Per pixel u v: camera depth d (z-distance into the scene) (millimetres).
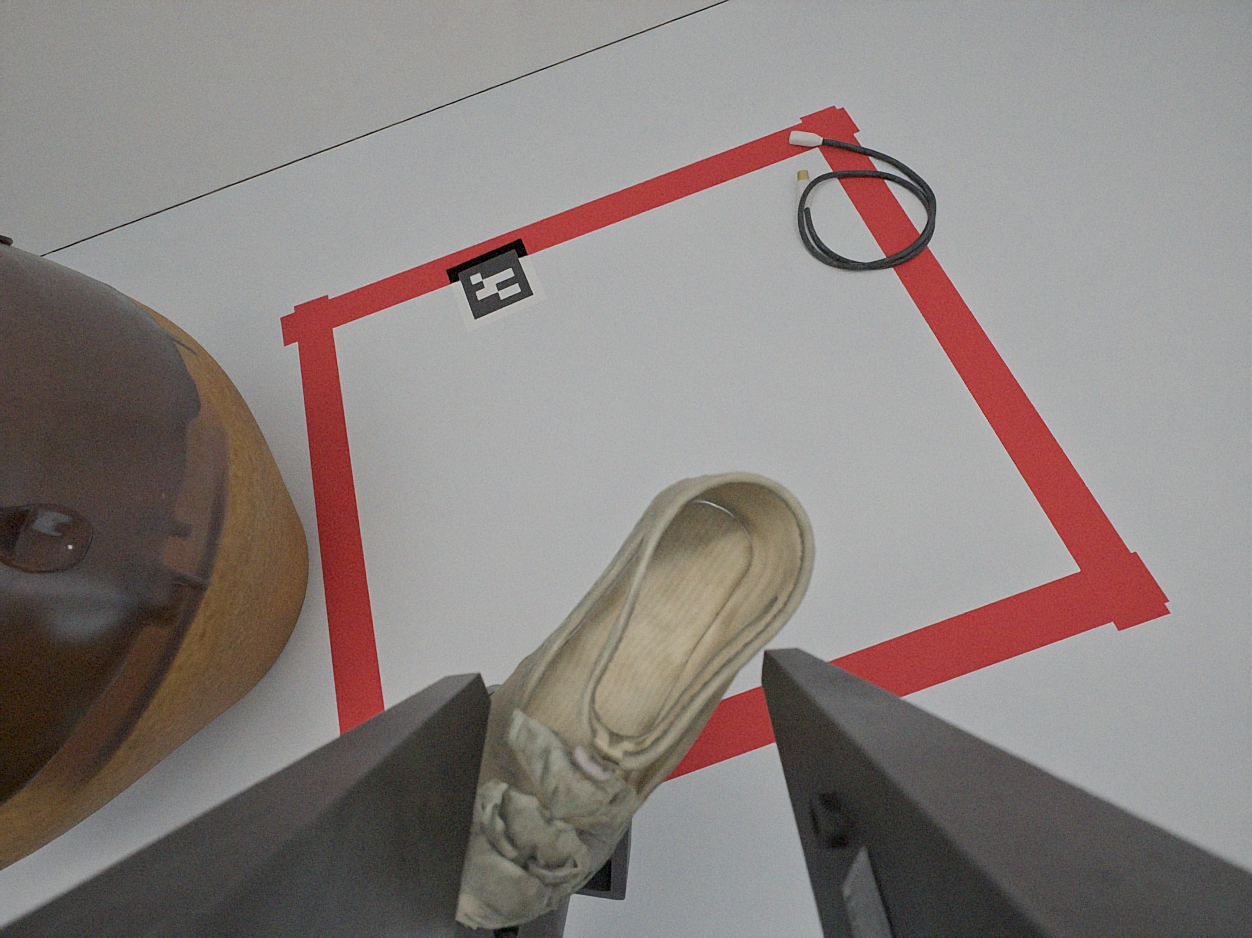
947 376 447
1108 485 404
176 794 417
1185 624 369
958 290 470
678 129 569
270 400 524
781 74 576
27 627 228
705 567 134
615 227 538
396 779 72
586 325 506
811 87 565
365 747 73
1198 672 360
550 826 94
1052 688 367
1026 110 521
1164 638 368
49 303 268
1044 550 395
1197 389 418
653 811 373
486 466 473
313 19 523
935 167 514
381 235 574
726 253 512
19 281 265
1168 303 443
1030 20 557
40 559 228
